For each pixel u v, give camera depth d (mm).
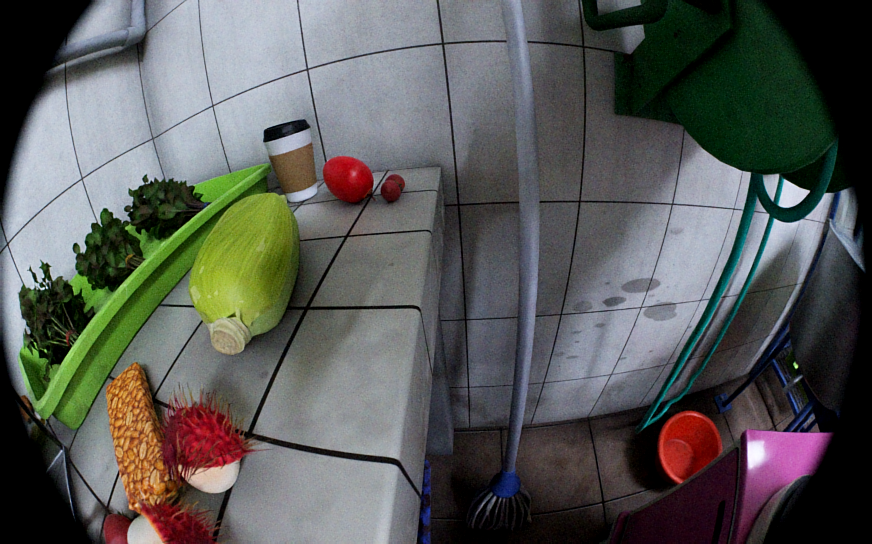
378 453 119
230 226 190
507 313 613
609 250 508
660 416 734
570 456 773
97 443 95
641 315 595
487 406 831
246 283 153
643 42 259
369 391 147
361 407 140
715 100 182
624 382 750
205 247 164
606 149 404
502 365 713
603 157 413
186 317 210
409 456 139
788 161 105
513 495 537
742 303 551
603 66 329
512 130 408
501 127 408
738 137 165
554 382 749
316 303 209
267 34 326
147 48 291
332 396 146
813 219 345
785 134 99
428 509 578
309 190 386
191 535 52
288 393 148
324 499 100
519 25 251
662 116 348
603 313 598
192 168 461
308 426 131
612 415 850
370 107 403
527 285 368
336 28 329
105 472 79
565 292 572
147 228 357
